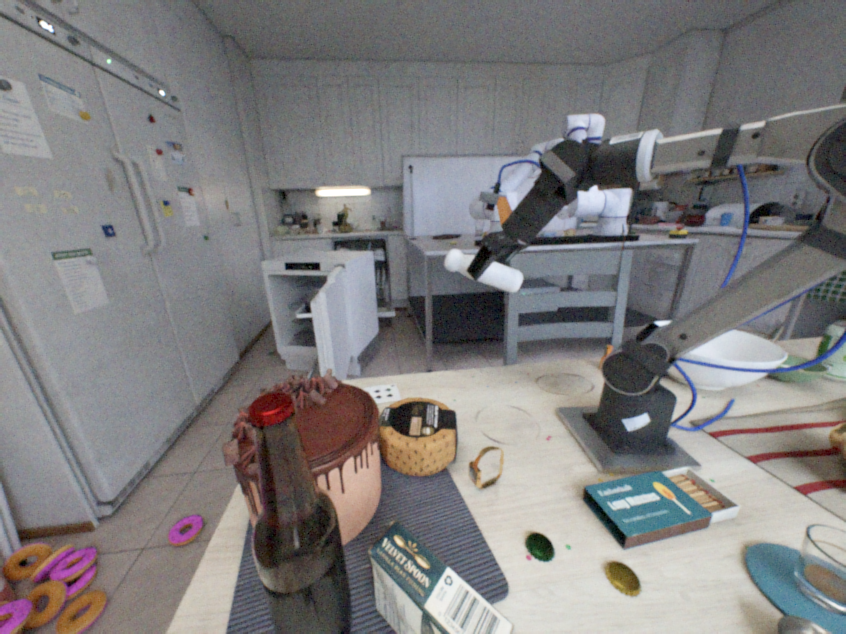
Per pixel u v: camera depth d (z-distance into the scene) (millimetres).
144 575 984
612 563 308
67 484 1064
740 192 2589
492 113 3198
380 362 2341
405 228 3056
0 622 791
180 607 289
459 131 3215
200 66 2078
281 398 195
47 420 1003
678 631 261
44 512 1090
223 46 2479
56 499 1078
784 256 299
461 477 421
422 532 347
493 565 312
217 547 342
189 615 283
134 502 1242
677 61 2711
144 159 1420
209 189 2089
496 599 285
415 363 2308
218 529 362
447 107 3131
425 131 3177
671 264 2633
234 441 297
